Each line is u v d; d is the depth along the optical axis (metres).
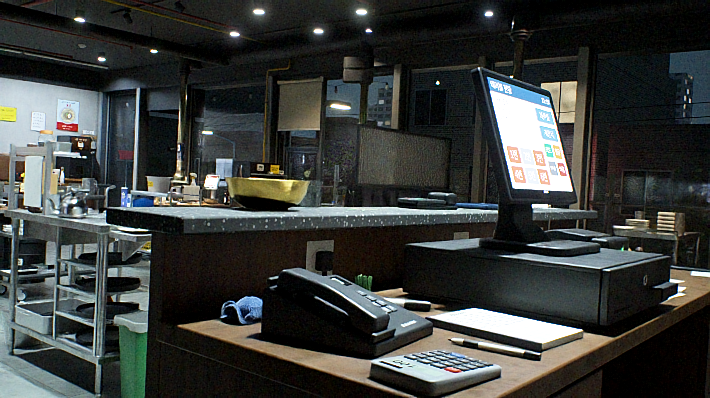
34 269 5.313
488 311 1.161
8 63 9.964
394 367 0.753
